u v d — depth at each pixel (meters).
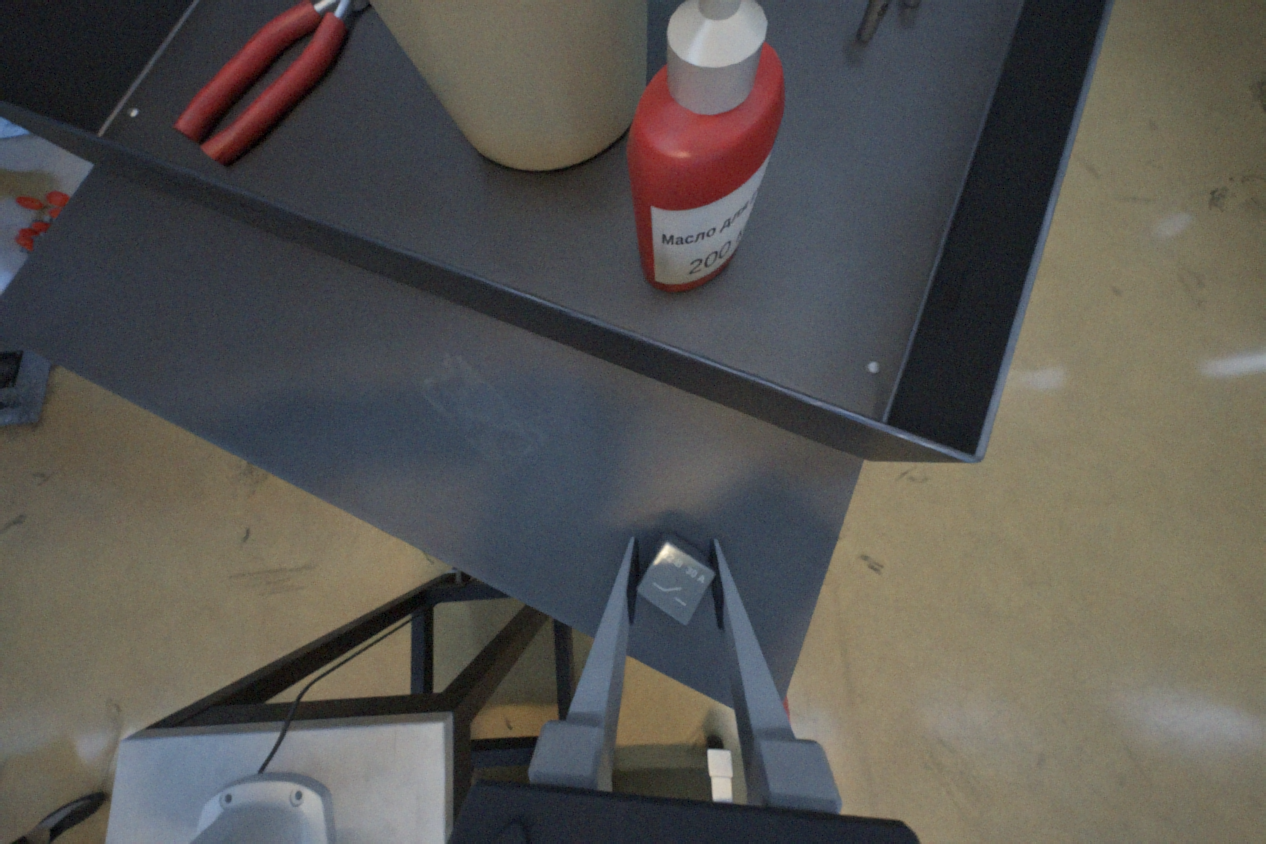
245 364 0.211
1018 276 0.126
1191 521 0.856
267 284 0.219
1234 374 0.905
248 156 0.234
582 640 0.924
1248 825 0.751
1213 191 0.990
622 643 0.120
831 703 0.853
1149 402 0.910
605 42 0.157
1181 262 0.964
